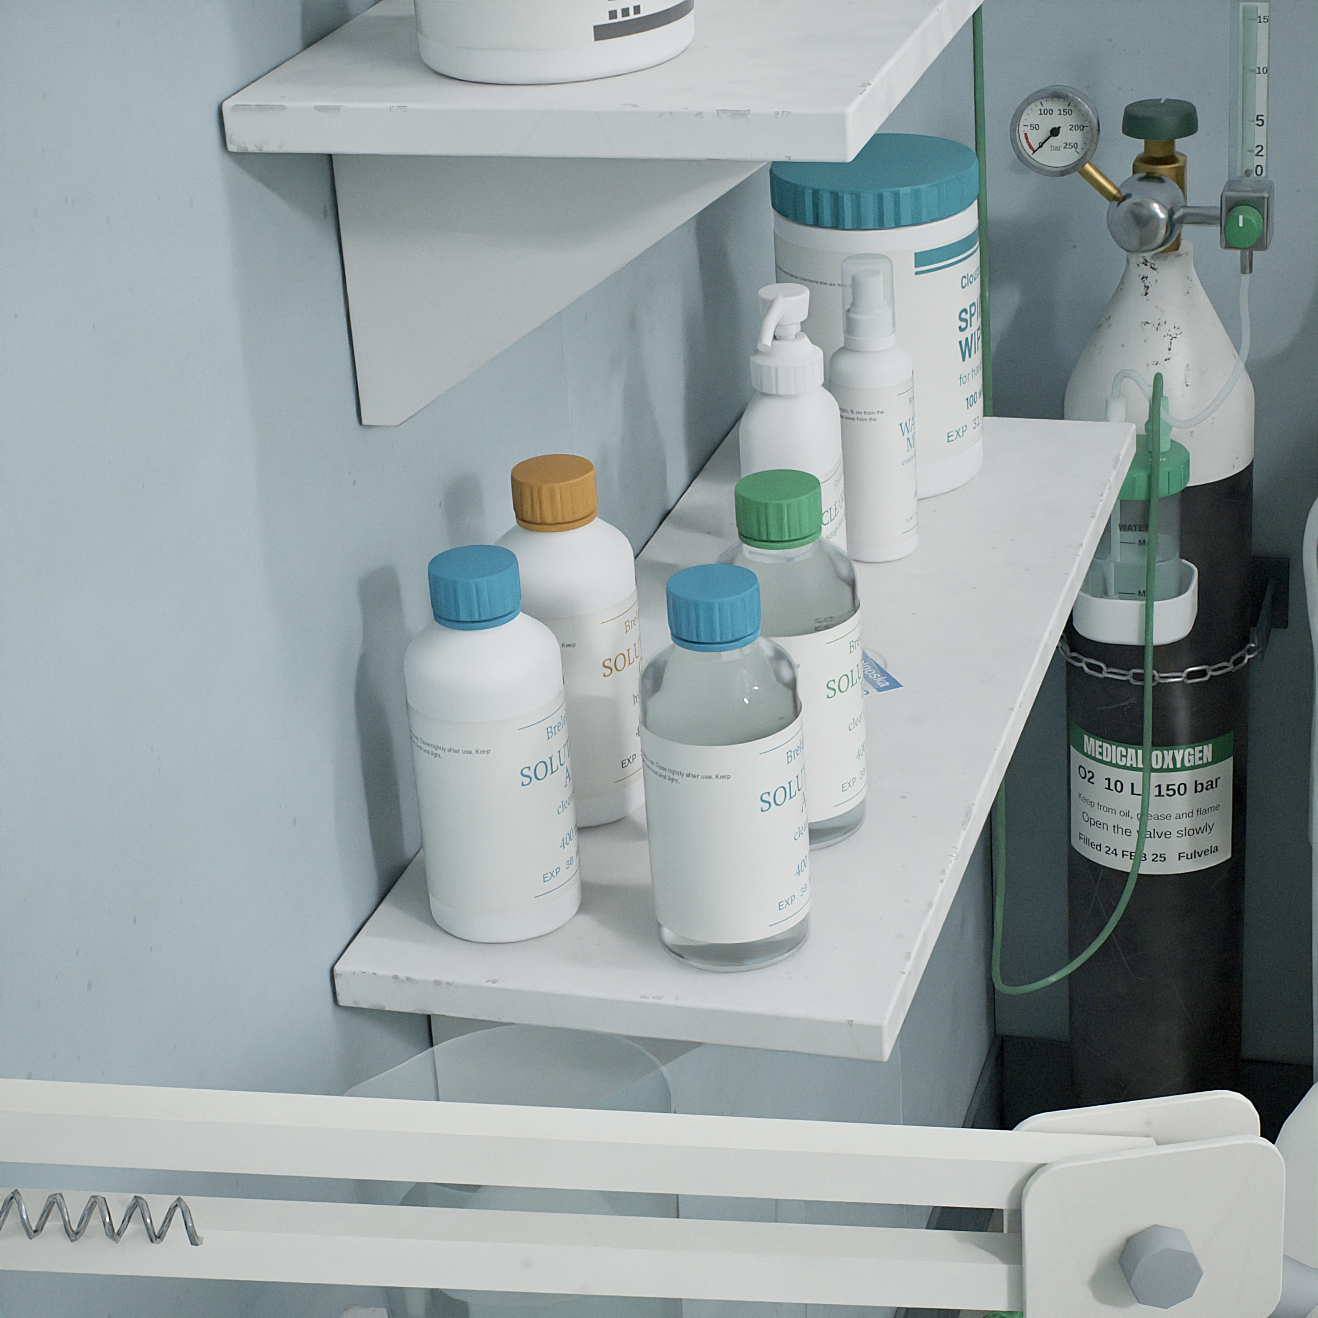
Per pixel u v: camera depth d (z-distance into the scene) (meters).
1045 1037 2.606
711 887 1.113
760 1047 1.114
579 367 1.406
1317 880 2.466
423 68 1.035
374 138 1.001
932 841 1.215
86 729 0.954
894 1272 0.536
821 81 0.984
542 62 0.997
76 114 0.921
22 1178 0.932
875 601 1.434
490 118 0.986
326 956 1.156
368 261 1.119
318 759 1.136
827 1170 0.525
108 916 0.977
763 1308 1.874
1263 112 2.039
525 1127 0.517
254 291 1.054
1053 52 2.234
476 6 0.995
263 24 1.047
